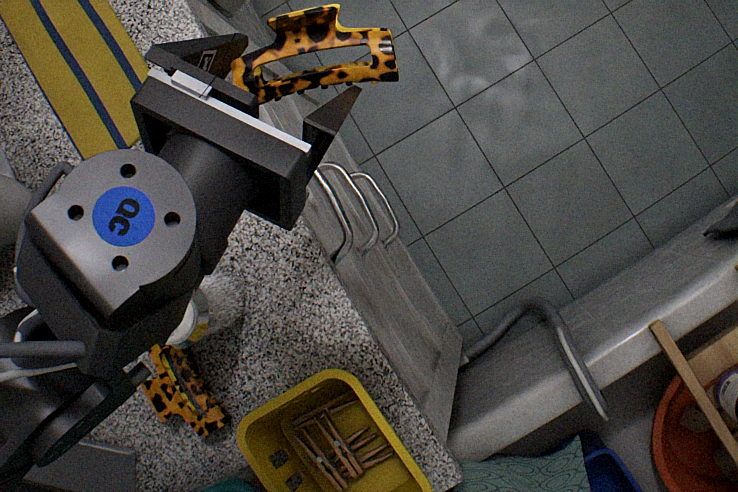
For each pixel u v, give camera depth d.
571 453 1.034
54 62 0.786
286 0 1.735
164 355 0.713
